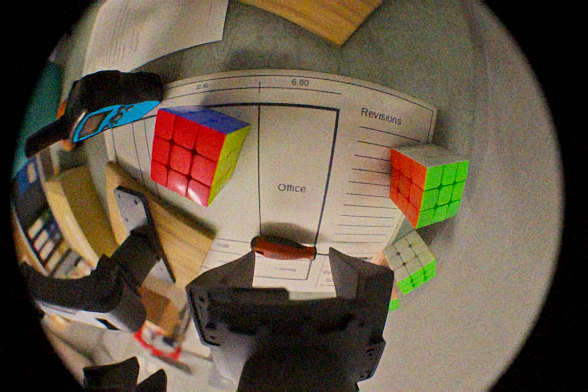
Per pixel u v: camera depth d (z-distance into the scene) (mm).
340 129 133
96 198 184
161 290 1056
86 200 157
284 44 99
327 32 81
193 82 113
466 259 130
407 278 151
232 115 131
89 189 164
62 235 381
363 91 114
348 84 113
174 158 93
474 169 126
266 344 58
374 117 125
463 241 143
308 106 125
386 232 188
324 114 128
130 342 1469
